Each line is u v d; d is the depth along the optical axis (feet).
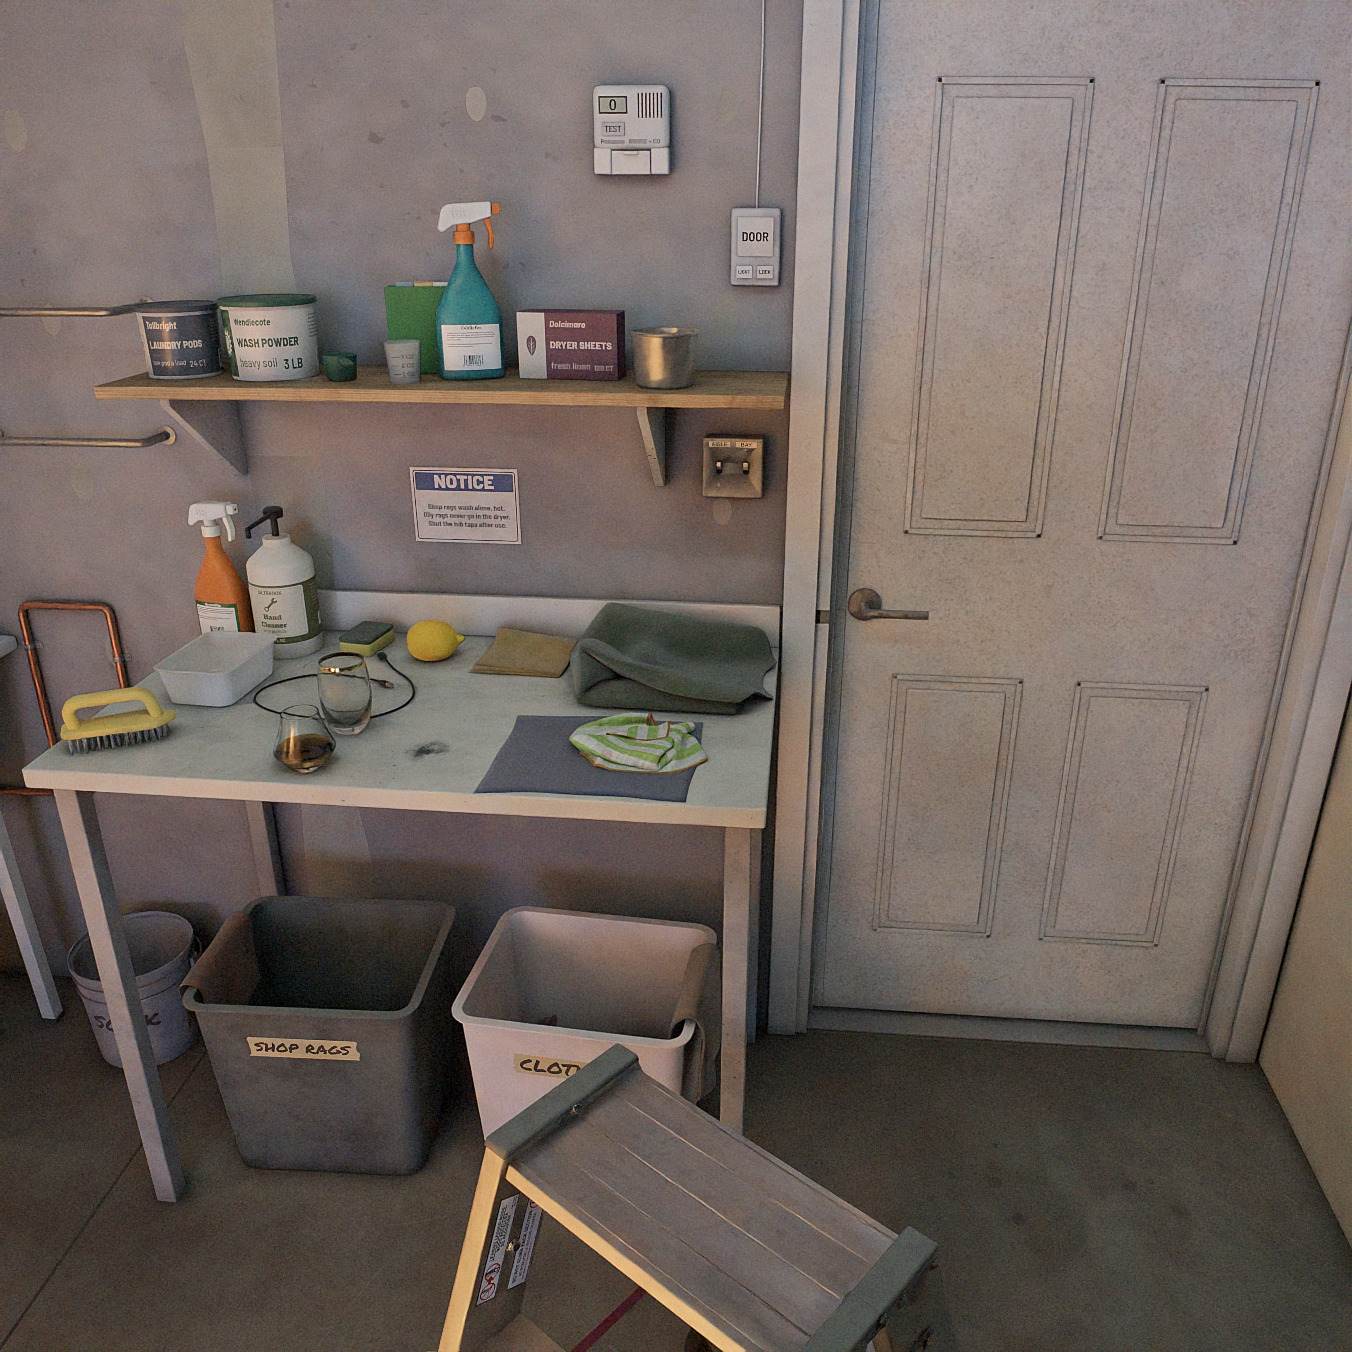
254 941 7.258
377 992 7.535
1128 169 6.022
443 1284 6.213
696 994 6.414
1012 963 8.035
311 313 6.077
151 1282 6.194
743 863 5.382
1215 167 5.960
